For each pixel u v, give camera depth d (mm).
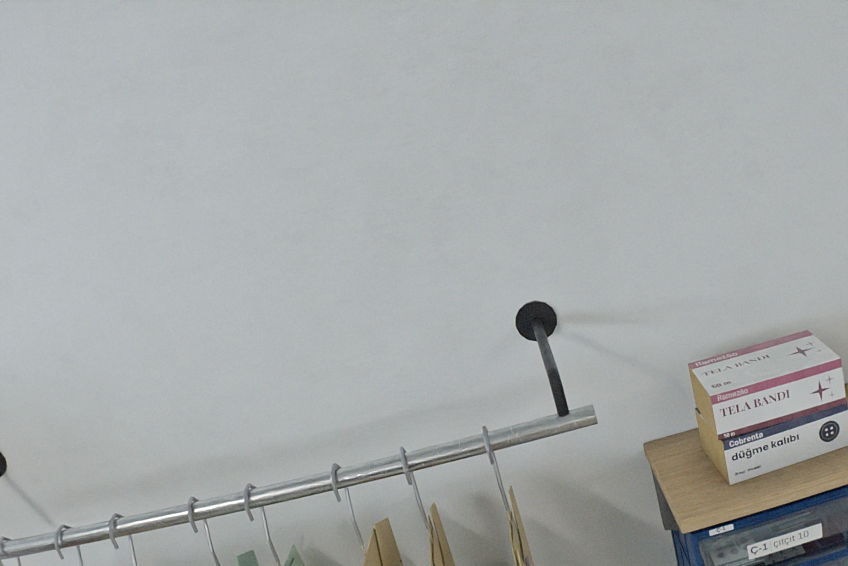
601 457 1058
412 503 1087
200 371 1051
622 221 978
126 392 1064
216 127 969
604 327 1013
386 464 856
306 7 929
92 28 943
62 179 993
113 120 971
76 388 1066
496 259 997
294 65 947
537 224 984
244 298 1023
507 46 931
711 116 940
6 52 953
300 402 1056
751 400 867
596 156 959
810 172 951
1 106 971
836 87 922
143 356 1049
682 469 955
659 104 940
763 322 1002
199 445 1078
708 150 951
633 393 1034
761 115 937
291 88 954
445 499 1083
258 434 1070
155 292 1026
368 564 893
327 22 933
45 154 985
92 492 1106
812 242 973
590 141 955
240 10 932
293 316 1026
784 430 874
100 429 1080
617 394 1035
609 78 935
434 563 845
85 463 1095
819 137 939
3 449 1097
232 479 1089
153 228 1005
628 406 1039
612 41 924
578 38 925
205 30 940
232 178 985
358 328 1027
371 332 1027
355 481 860
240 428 1069
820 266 980
